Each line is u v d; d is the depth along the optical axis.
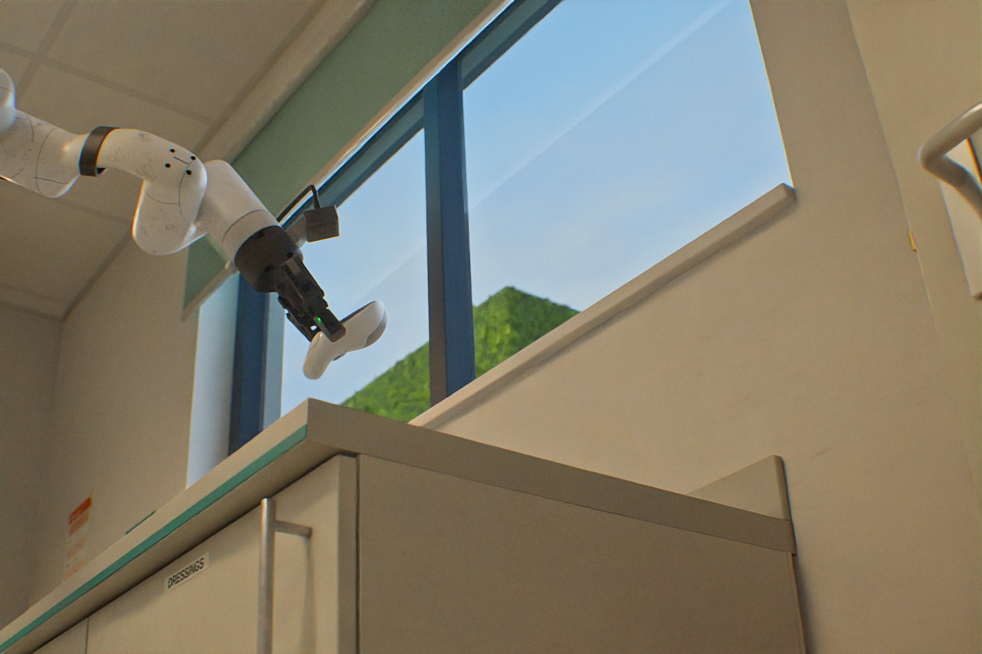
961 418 0.890
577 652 1.001
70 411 3.783
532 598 0.995
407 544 0.939
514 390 1.766
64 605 1.339
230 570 1.049
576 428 1.623
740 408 1.380
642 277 1.560
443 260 2.250
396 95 2.269
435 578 0.942
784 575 1.222
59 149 1.355
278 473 0.980
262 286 1.415
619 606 1.054
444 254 2.258
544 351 1.702
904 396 1.190
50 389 4.020
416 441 0.989
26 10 2.788
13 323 4.030
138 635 1.200
